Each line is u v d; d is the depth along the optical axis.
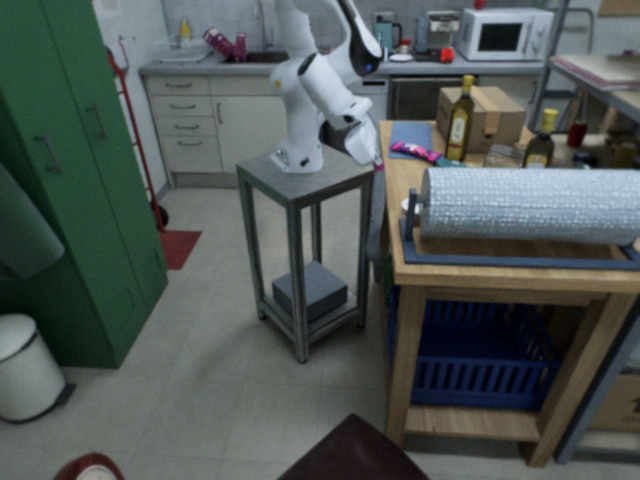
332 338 2.001
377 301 2.206
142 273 2.023
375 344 1.965
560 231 0.968
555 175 0.958
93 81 1.605
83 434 1.622
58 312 1.693
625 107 1.166
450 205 0.953
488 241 1.101
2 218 1.303
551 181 0.946
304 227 2.816
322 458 1.009
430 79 2.650
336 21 3.072
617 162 1.484
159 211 2.729
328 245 2.637
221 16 3.113
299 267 1.583
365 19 3.050
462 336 1.738
